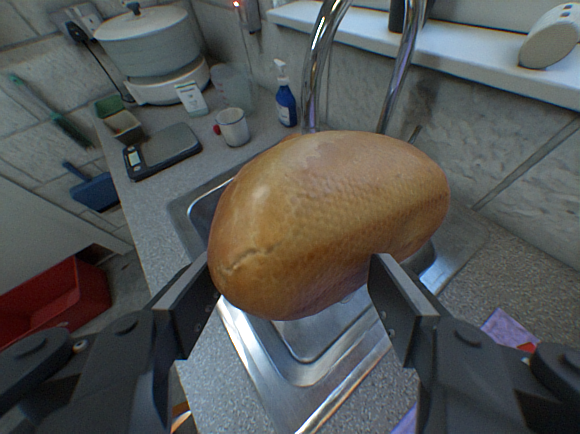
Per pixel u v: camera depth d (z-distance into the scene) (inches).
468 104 13.03
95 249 54.42
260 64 29.17
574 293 12.70
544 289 12.98
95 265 57.46
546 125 10.91
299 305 3.02
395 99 13.54
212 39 36.86
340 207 3.05
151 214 19.72
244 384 11.83
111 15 31.12
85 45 29.74
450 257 14.57
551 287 13.00
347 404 10.93
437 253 14.83
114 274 56.03
